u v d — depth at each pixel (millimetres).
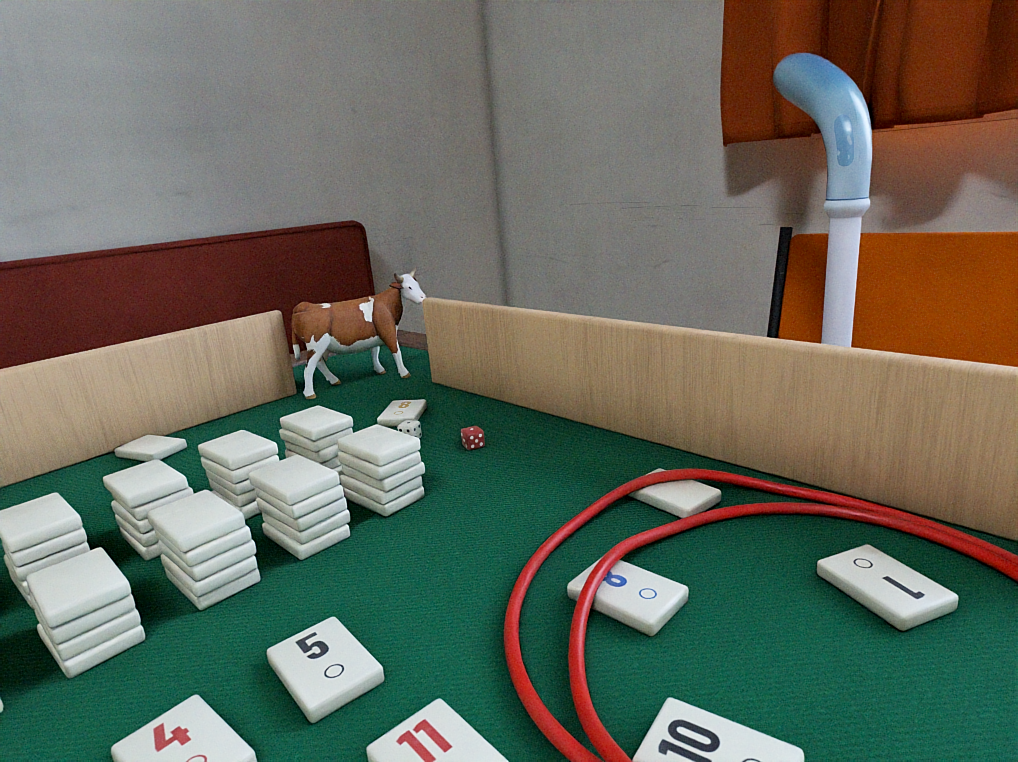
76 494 389
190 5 982
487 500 339
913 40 749
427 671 223
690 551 279
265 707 214
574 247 1396
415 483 340
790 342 317
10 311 828
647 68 1172
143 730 199
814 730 188
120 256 916
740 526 295
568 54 1275
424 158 1339
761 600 245
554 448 396
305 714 206
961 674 203
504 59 1386
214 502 284
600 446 394
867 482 304
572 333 415
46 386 416
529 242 1480
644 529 299
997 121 859
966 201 906
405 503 337
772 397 327
